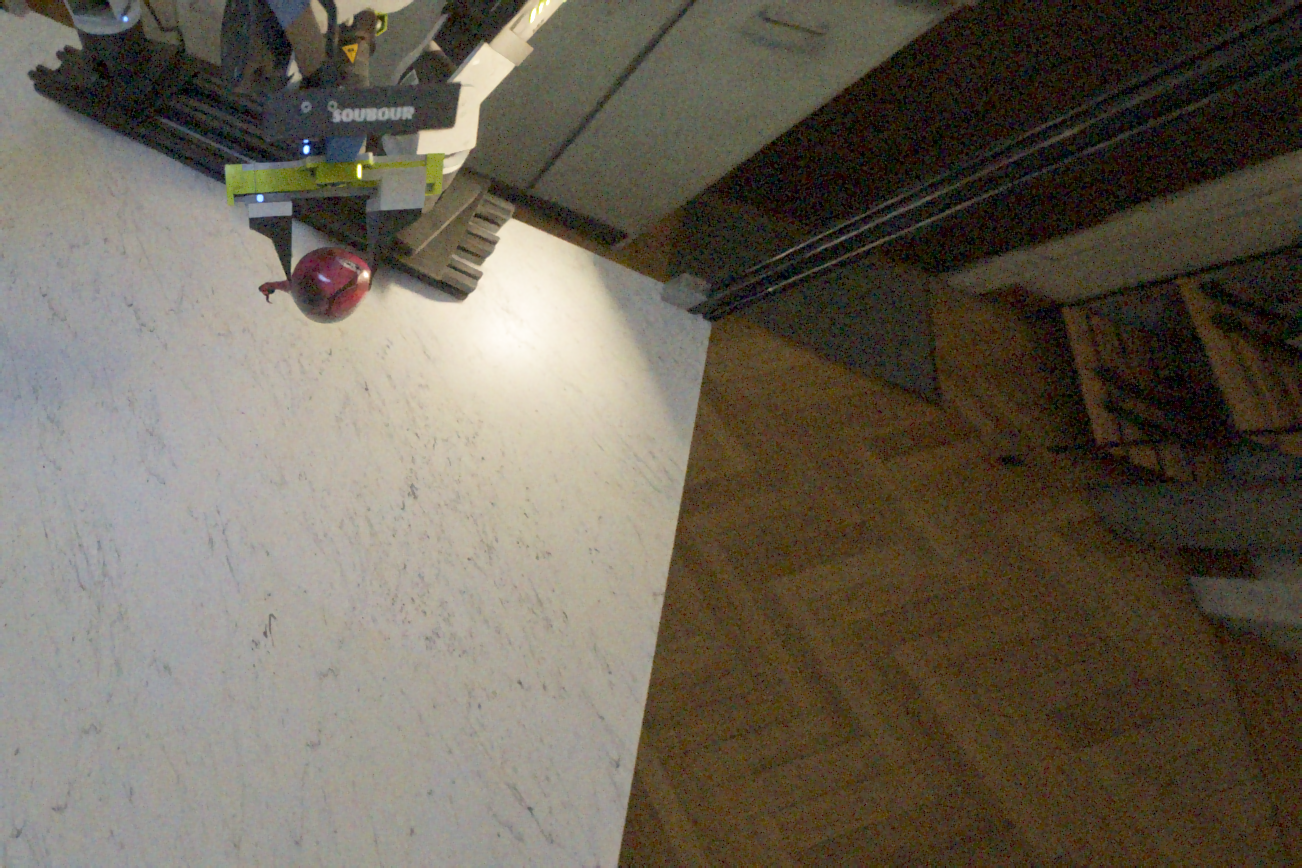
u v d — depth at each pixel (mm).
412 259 461
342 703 321
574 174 1441
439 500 386
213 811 295
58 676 328
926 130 1321
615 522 379
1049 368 1404
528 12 296
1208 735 991
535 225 1662
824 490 1228
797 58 979
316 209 492
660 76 1131
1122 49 1049
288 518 379
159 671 329
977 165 294
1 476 393
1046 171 270
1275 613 1023
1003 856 901
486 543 371
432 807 297
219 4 1671
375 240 343
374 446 407
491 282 492
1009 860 899
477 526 377
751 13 964
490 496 388
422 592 354
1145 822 925
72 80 571
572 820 294
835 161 1475
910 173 1401
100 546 368
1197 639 1074
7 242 513
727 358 1413
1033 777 957
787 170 1561
